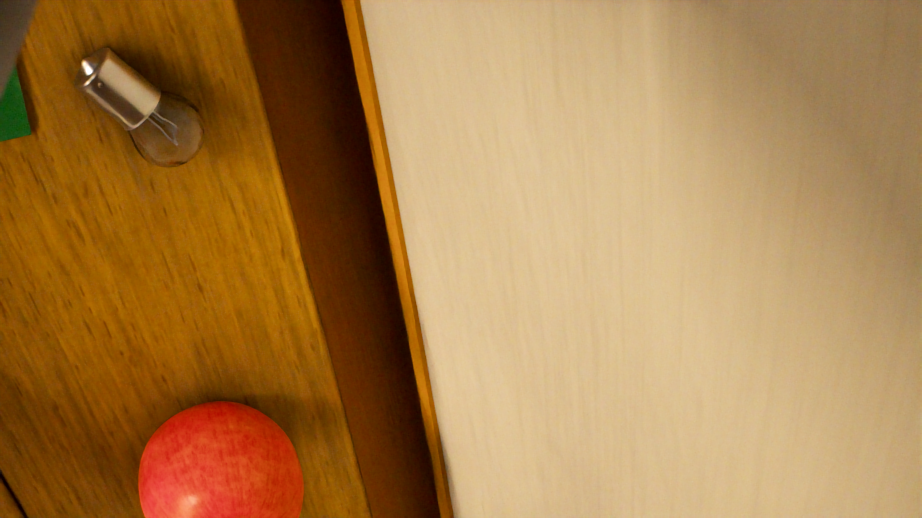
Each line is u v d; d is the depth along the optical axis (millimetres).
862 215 126
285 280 454
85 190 400
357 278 642
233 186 415
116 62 355
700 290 182
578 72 201
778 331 159
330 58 465
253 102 392
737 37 140
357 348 782
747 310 167
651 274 202
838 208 131
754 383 174
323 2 432
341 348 915
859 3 111
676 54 159
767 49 133
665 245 191
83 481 505
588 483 297
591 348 255
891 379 132
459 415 467
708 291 179
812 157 133
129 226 416
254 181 416
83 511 518
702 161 164
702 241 175
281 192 423
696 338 191
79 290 431
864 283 131
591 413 273
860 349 138
